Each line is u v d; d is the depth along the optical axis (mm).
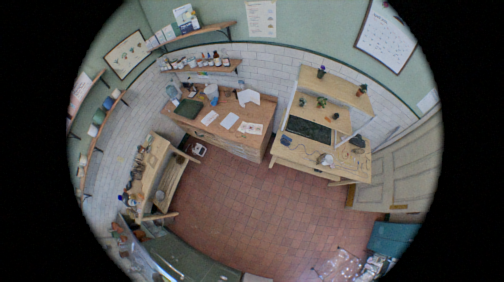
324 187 1543
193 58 822
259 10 439
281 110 1312
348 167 844
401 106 430
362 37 309
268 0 360
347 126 720
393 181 607
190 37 724
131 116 856
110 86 466
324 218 1311
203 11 475
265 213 1453
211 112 1186
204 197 1587
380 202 688
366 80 528
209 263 893
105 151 546
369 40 292
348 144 946
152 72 933
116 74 479
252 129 1057
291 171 1716
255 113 1141
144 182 862
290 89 988
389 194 595
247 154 1405
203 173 1770
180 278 406
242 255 1134
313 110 798
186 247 1014
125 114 764
